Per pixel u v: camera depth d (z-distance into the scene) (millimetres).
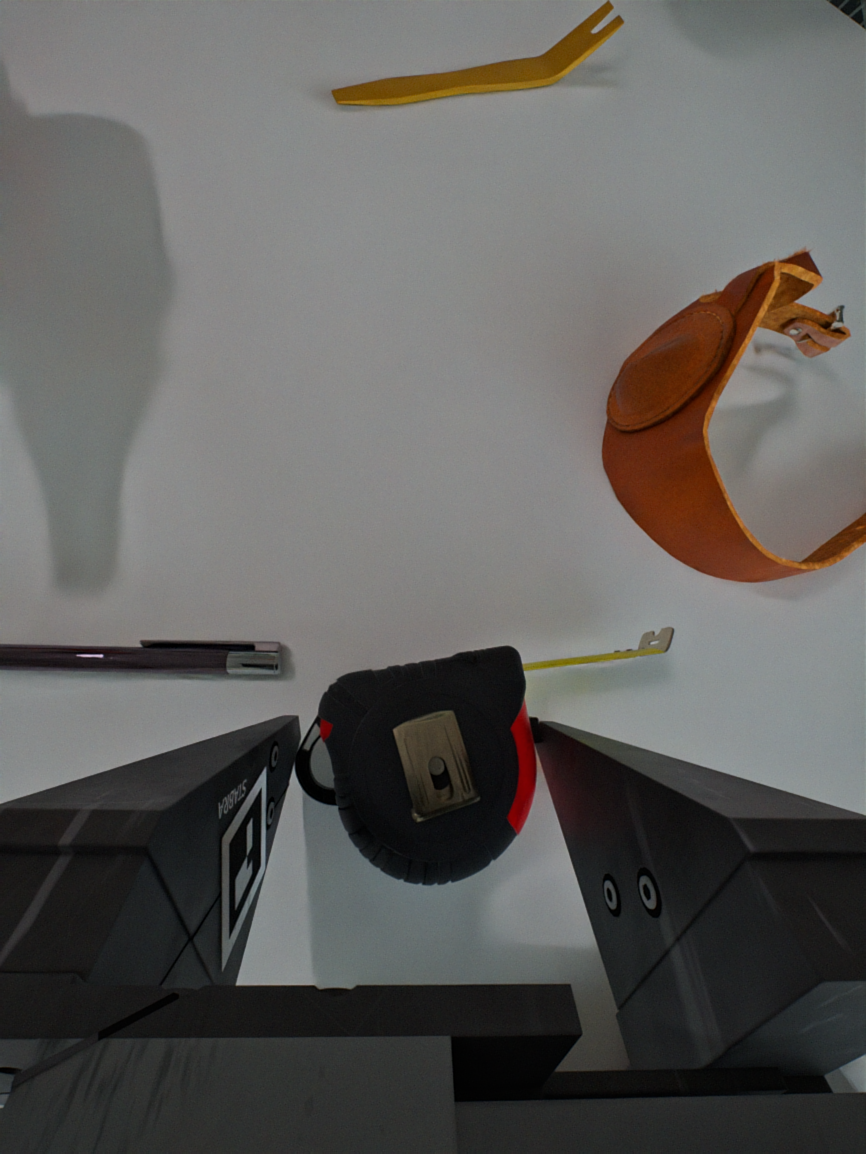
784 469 213
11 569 167
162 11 251
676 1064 77
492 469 198
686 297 235
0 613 162
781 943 58
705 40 296
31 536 170
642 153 261
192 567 174
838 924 57
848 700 187
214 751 98
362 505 187
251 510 182
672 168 260
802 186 268
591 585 188
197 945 76
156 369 194
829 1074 142
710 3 308
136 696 160
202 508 180
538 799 165
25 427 181
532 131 256
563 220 241
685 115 274
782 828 66
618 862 98
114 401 188
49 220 208
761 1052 67
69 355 191
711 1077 61
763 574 185
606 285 232
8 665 151
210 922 81
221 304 205
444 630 177
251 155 230
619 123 266
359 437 195
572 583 188
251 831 103
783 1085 60
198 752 97
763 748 178
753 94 287
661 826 83
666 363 173
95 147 222
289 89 245
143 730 157
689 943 75
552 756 141
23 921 53
